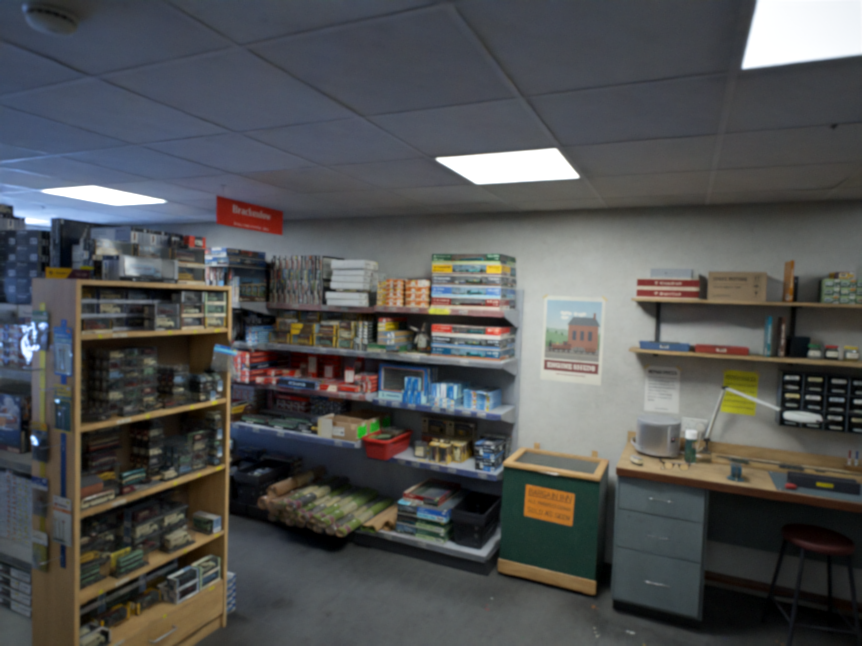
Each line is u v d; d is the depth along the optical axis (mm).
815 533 2918
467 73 1591
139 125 2205
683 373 3564
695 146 2234
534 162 2575
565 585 3385
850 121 1879
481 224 4107
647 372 3653
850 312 3189
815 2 1162
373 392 4151
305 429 4154
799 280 3288
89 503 2234
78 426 2157
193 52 1511
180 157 2718
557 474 3345
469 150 2409
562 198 3442
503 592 3362
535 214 3937
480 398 3808
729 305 3445
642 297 3491
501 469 3780
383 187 3288
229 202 3430
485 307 3692
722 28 1285
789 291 3094
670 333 3590
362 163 2699
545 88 1681
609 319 3746
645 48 1396
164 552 2621
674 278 3416
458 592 3344
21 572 2641
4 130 2344
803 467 3083
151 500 2694
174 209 4479
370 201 3788
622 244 3698
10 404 2598
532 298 3962
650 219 3621
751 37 1321
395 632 2924
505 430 4043
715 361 3486
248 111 1989
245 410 4515
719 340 3473
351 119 2031
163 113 2045
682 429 3548
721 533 3471
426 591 3343
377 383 4205
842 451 3223
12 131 2355
